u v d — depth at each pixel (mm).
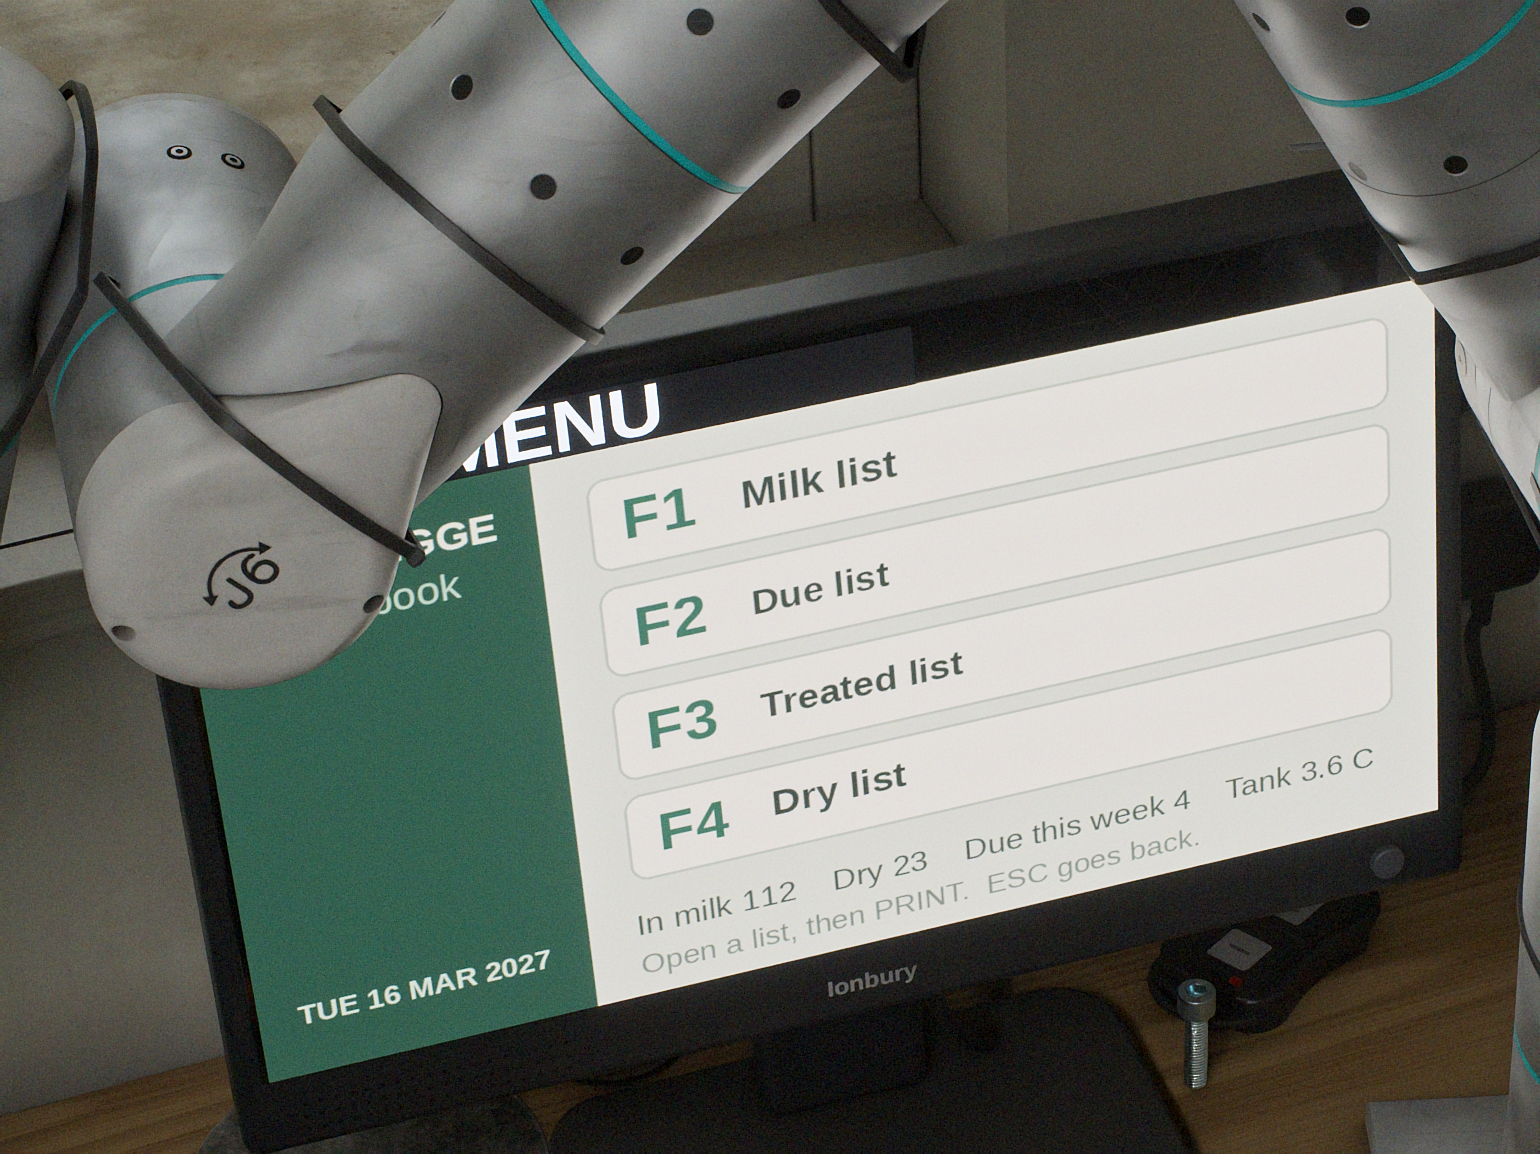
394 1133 1919
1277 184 1700
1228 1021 1947
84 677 1857
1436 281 1563
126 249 1488
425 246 1398
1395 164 1534
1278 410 1718
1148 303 1679
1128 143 1908
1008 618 1729
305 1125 1751
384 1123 1762
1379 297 1706
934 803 1761
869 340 1651
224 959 1703
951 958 1803
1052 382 1683
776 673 1711
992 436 1687
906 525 1695
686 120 1384
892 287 1652
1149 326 1684
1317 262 1691
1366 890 1848
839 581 1698
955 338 1662
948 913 1790
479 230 1395
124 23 4250
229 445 1406
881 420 1669
